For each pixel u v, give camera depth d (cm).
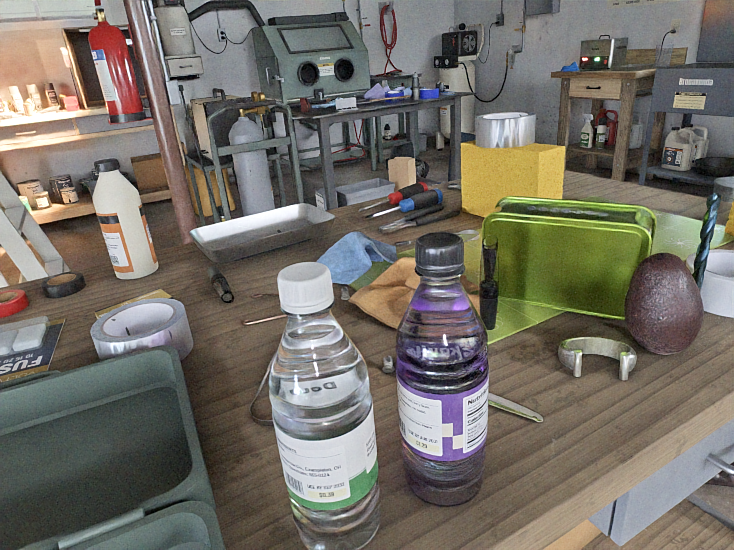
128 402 51.5
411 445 36.4
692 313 48.6
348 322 64.3
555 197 86.3
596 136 415.3
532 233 60.0
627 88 364.0
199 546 34.3
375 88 323.5
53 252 250.2
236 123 256.4
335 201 292.3
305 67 452.0
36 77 403.3
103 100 417.8
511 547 35.4
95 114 375.8
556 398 48.0
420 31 556.0
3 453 46.0
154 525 33.0
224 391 53.1
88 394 51.0
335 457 30.8
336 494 32.0
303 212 100.7
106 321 59.2
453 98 309.9
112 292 78.5
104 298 76.7
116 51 209.1
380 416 47.6
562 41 457.1
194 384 54.6
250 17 466.4
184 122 467.9
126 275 82.1
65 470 43.4
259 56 466.6
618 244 55.6
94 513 39.0
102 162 76.3
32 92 391.5
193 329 65.8
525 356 54.6
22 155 415.4
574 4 437.1
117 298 76.4
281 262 84.3
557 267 60.3
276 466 42.9
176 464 43.0
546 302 63.0
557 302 62.3
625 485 41.5
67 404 50.4
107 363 50.7
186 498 35.1
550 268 60.8
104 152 443.9
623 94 367.8
